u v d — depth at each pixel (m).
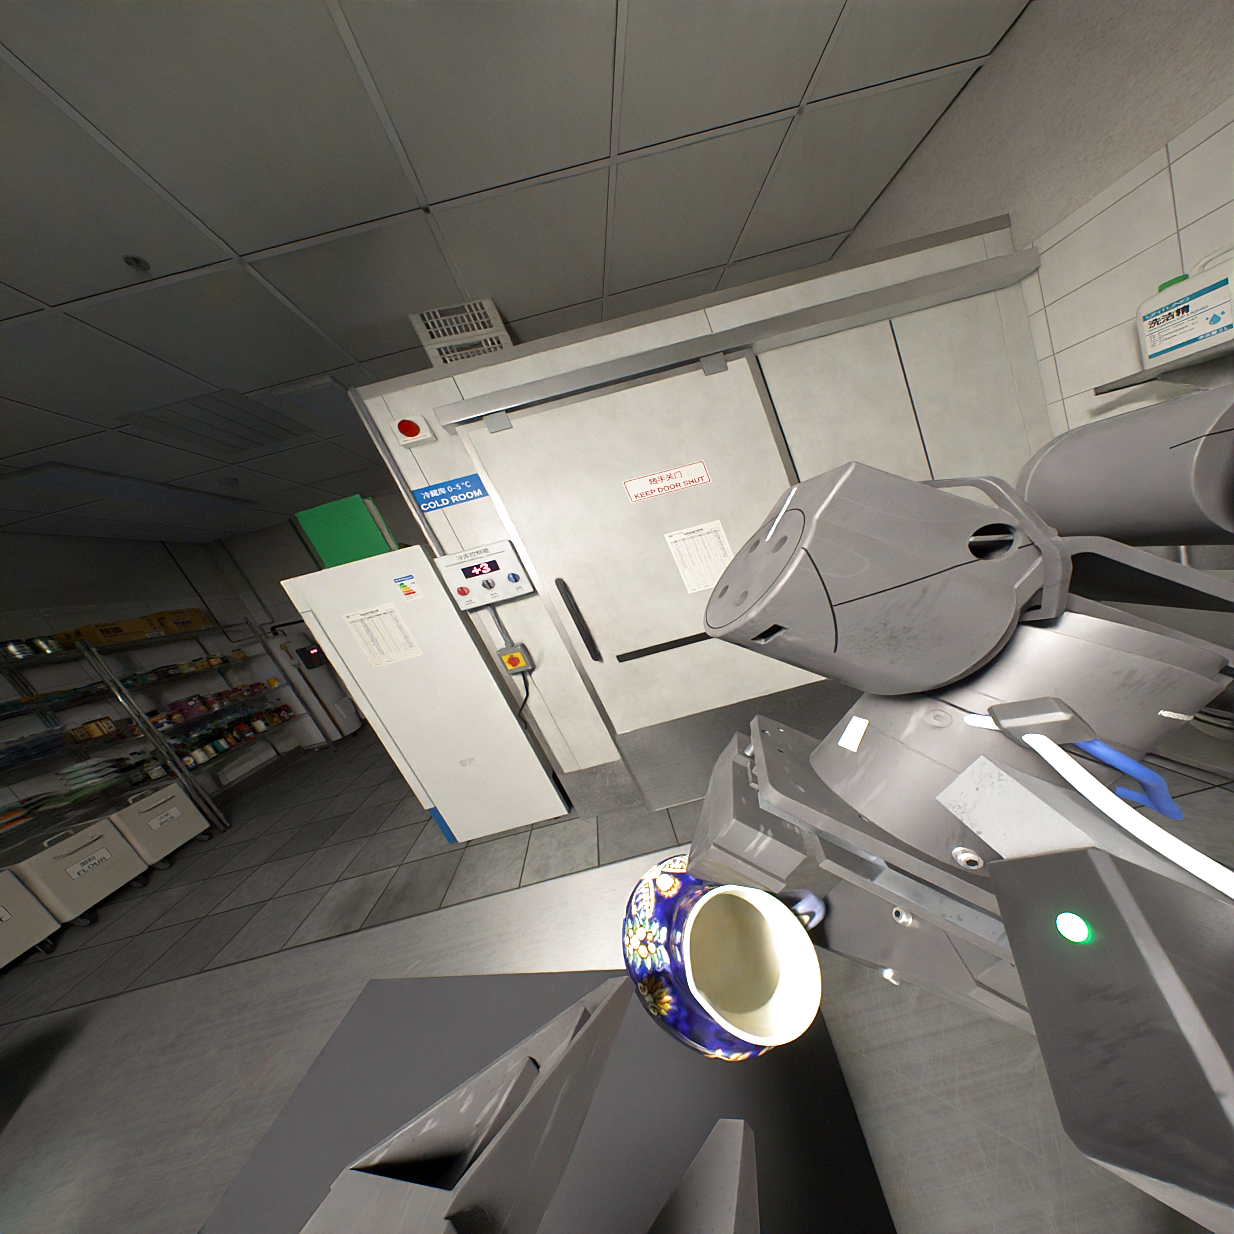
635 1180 0.235
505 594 1.373
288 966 0.466
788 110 1.192
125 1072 0.390
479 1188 0.091
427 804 1.633
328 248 1.240
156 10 0.717
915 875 0.110
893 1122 0.233
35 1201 0.306
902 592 0.091
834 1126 0.235
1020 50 1.135
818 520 0.096
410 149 1.035
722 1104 0.257
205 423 1.943
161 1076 0.376
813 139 1.310
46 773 2.227
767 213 1.574
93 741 2.122
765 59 1.046
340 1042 0.360
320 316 1.493
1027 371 1.404
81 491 2.204
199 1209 0.276
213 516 3.180
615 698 1.466
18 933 1.643
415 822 1.992
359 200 1.125
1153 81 0.965
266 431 2.156
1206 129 0.929
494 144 1.075
